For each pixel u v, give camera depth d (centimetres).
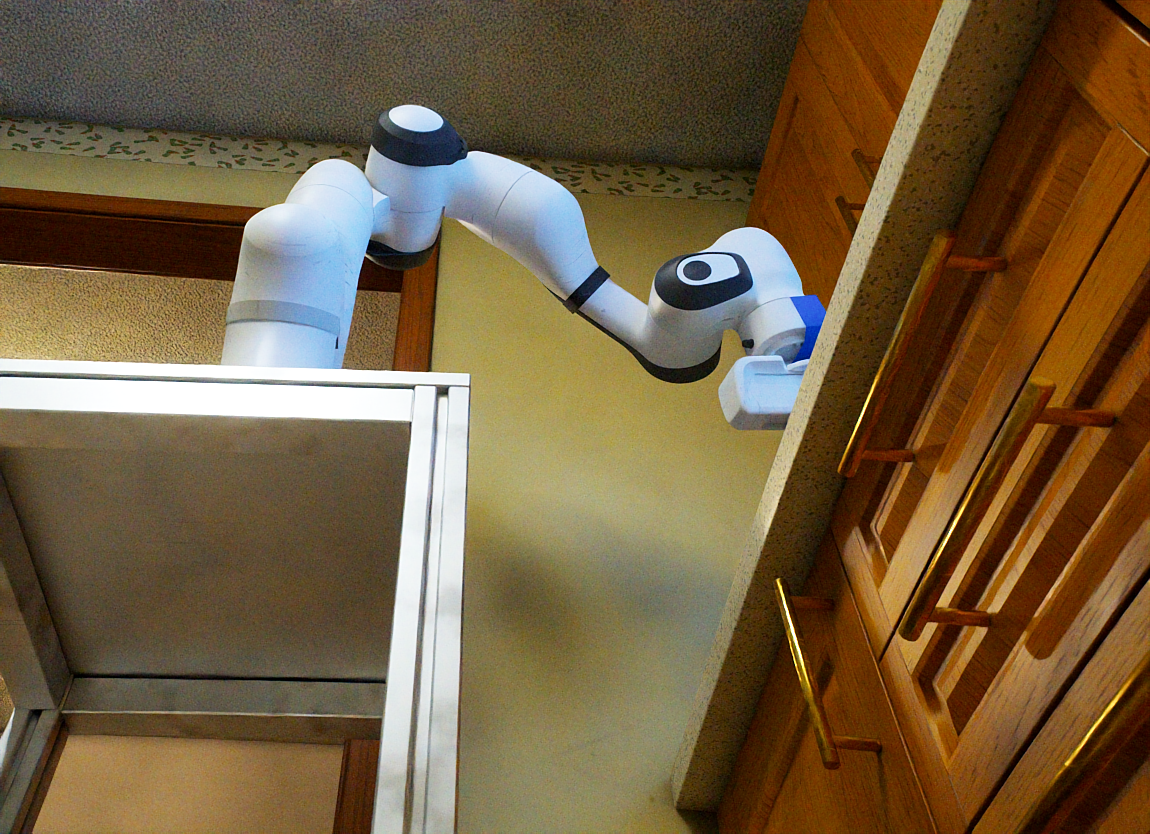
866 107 161.3
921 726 74.3
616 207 227.1
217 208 214.8
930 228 74.3
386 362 282.6
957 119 69.3
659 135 238.9
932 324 75.7
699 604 145.5
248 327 104.2
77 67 234.3
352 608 92.4
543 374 182.0
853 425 85.7
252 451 75.7
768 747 105.1
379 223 135.9
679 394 179.9
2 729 395.9
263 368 77.4
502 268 206.7
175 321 276.4
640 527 155.8
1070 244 60.7
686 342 129.8
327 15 224.6
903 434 80.0
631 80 231.1
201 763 390.6
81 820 373.7
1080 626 57.8
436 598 61.5
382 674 98.2
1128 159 56.6
